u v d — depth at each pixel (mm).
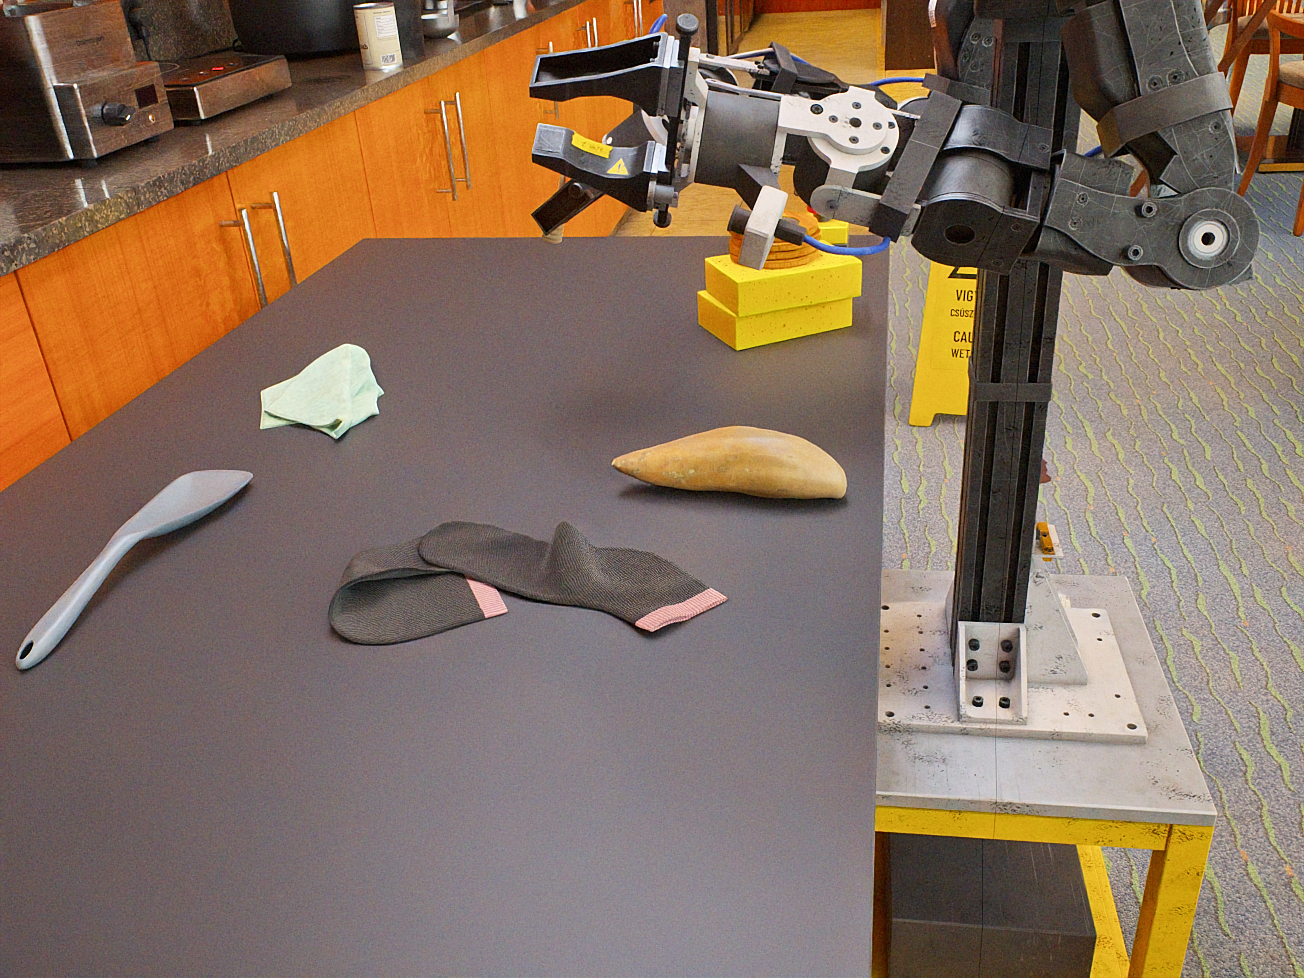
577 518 942
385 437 1107
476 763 685
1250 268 670
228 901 601
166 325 1462
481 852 621
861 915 569
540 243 1677
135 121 1530
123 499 1023
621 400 1151
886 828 1010
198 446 1114
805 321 1272
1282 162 4519
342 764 691
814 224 1253
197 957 570
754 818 631
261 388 1238
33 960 575
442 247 1690
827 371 1186
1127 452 2525
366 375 1192
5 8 1559
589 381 1200
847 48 8401
